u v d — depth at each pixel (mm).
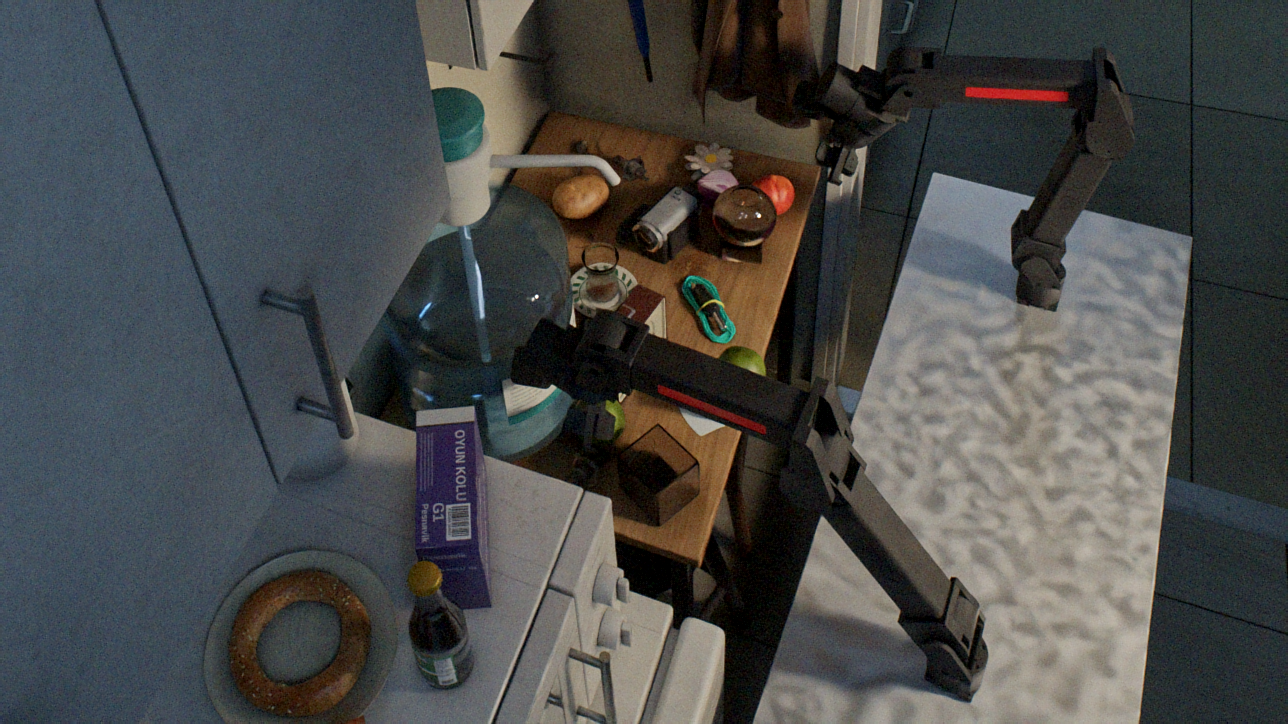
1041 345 1790
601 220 2109
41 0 633
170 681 1208
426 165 1112
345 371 1029
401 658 1199
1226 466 2400
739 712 2152
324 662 1199
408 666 1193
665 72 2203
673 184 2155
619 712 1390
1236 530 2300
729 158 2152
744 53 1883
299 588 1236
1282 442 2425
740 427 1334
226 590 1275
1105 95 1562
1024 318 1830
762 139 2203
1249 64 3259
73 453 717
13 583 688
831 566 1571
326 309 979
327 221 956
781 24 1817
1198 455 2424
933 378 1768
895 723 1419
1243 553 2265
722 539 2402
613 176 1515
